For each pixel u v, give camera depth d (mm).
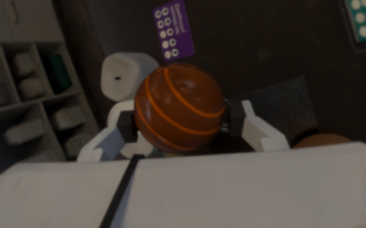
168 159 93
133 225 72
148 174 87
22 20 1240
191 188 80
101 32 362
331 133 251
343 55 223
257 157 88
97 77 1625
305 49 240
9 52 1257
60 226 73
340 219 64
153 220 73
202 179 83
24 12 1262
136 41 337
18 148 1479
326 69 235
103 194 82
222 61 287
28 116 1357
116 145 127
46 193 84
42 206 80
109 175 88
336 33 220
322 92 244
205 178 83
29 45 1308
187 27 294
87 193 83
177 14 295
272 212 70
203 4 277
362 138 235
